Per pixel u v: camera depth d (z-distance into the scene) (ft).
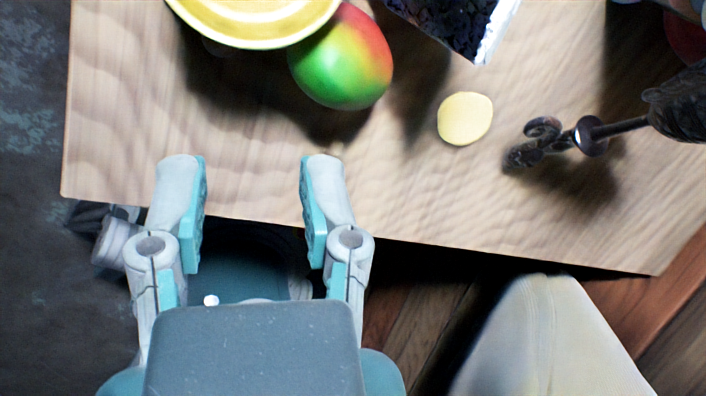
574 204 1.910
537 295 2.376
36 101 4.278
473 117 1.587
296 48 1.197
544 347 2.098
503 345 2.389
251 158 1.581
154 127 1.478
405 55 1.490
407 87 1.544
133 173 1.543
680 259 2.140
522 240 1.964
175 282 0.471
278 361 0.292
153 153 1.519
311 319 0.312
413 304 3.962
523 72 1.586
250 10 1.145
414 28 1.453
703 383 2.012
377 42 1.254
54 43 4.072
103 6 1.296
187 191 0.537
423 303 3.833
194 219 0.516
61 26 4.018
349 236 0.512
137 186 1.567
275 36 1.090
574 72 1.618
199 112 1.476
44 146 4.483
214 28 1.057
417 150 1.669
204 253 3.311
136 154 1.512
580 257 2.065
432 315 3.700
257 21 1.136
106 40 1.338
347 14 1.227
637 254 2.107
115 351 5.857
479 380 2.482
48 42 4.062
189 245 0.506
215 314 0.309
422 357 3.748
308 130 1.563
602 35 1.568
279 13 1.142
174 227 0.509
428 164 1.706
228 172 1.594
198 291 3.111
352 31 1.201
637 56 1.627
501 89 1.604
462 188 1.784
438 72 1.536
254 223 3.359
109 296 5.440
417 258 4.003
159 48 1.367
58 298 5.342
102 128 1.456
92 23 1.312
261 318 0.310
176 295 0.459
